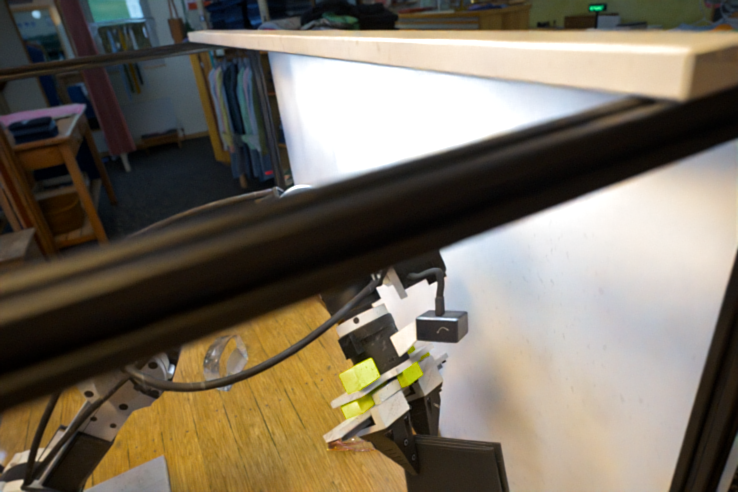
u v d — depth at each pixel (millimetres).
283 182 1081
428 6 4939
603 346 404
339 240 106
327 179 890
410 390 502
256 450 777
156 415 870
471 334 576
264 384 912
